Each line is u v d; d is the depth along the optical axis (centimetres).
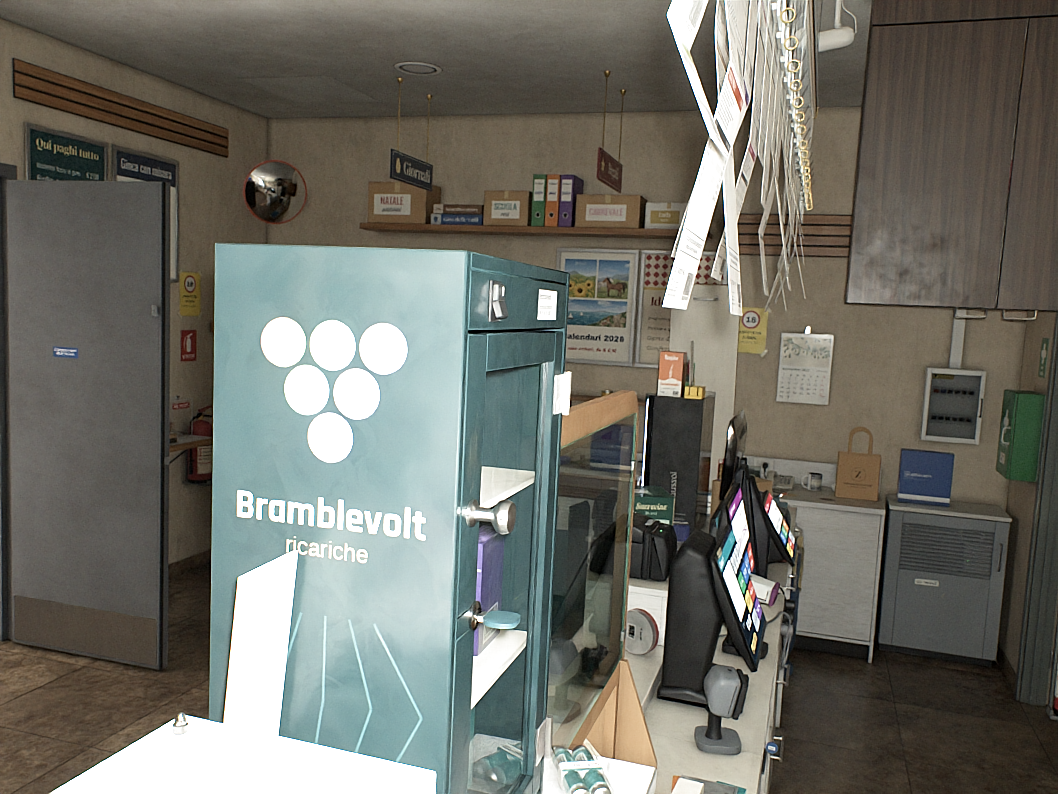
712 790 157.4
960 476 527.9
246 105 606.2
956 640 502.0
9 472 463.8
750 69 90.2
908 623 508.9
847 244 534.1
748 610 193.6
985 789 368.5
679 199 563.3
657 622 216.2
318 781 45.4
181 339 577.1
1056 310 316.1
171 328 567.8
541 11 385.7
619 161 517.7
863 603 496.3
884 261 331.5
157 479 431.5
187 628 500.5
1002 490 521.9
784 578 290.8
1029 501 468.5
